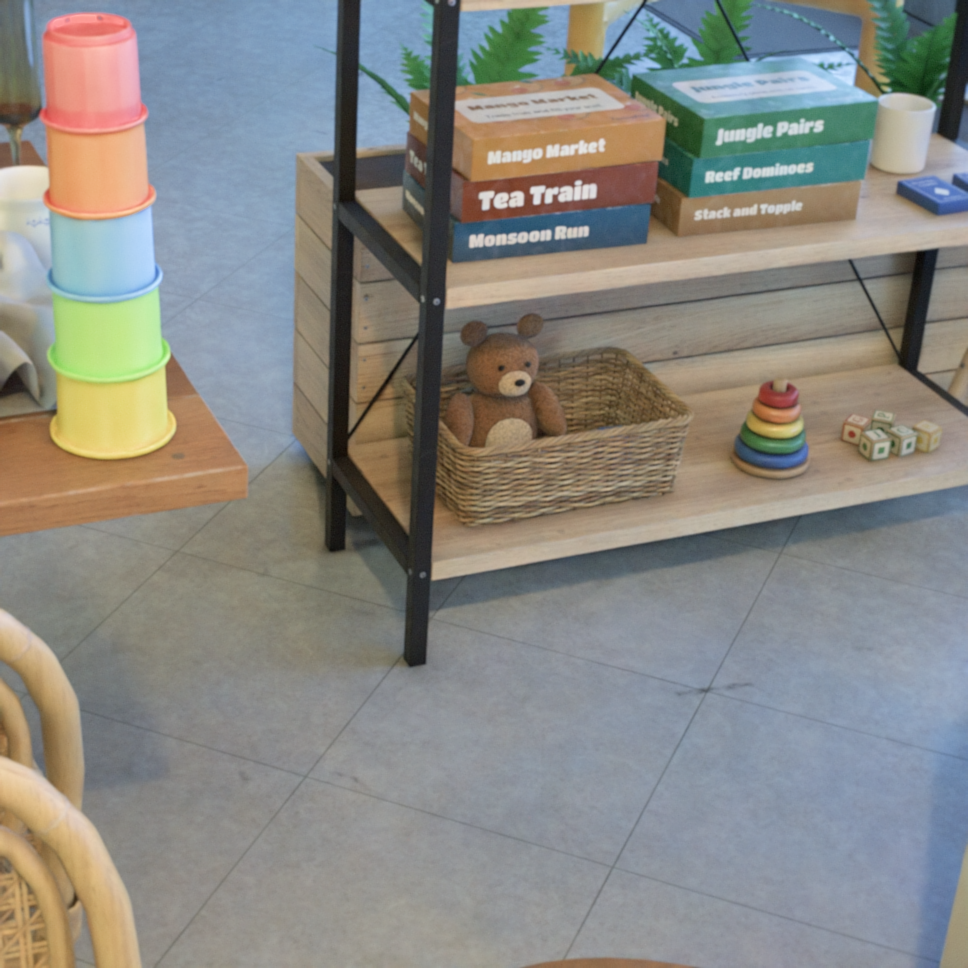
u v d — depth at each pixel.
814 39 5.412
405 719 2.638
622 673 2.758
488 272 2.535
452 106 2.369
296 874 2.359
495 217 2.540
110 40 1.506
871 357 3.289
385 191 2.757
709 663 2.791
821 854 2.445
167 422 1.700
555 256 2.592
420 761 2.561
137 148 1.555
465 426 2.786
